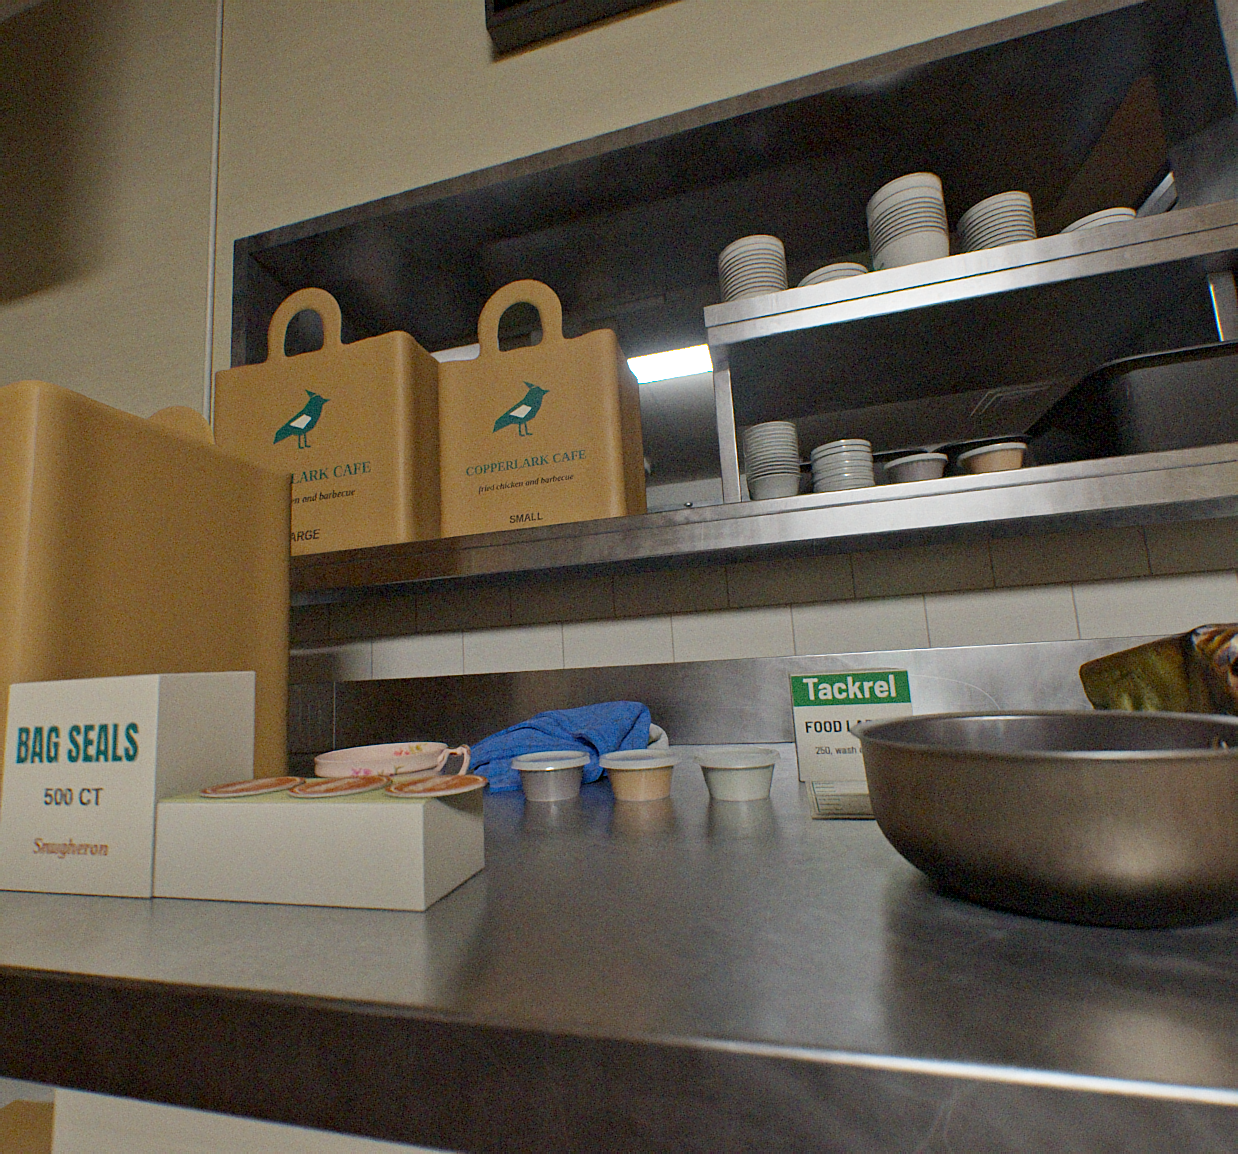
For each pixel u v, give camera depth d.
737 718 0.754
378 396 0.883
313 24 1.128
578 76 0.962
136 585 0.472
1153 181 1.005
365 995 0.205
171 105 1.205
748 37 0.892
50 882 0.332
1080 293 0.777
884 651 0.719
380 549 0.807
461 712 0.853
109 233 1.210
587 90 0.955
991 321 0.832
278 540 0.609
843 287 0.818
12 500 0.410
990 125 0.937
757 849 0.336
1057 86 0.863
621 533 0.721
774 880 0.289
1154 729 0.301
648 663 0.825
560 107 0.964
